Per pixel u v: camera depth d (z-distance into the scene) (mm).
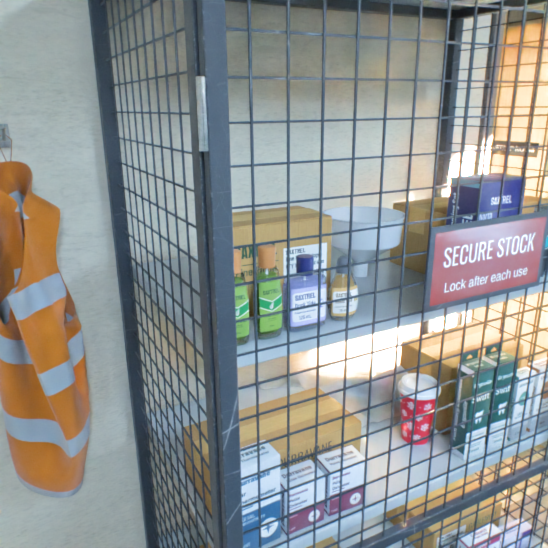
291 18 1251
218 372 691
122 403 1321
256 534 925
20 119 1047
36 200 1011
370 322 887
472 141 1632
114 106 1089
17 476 1198
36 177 1089
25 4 999
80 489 1332
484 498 1072
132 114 1143
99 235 1181
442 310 961
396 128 1483
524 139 2563
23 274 987
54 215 1036
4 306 1091
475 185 955
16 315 980
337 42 1324
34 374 1120
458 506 1036
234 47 1207
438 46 1473
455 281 855
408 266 1168
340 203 1464
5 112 1032
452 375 1197
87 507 1356
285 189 1370
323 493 977
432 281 830
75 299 1195
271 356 808
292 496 941
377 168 1490
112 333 1258
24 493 1266
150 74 1138
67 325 1100
